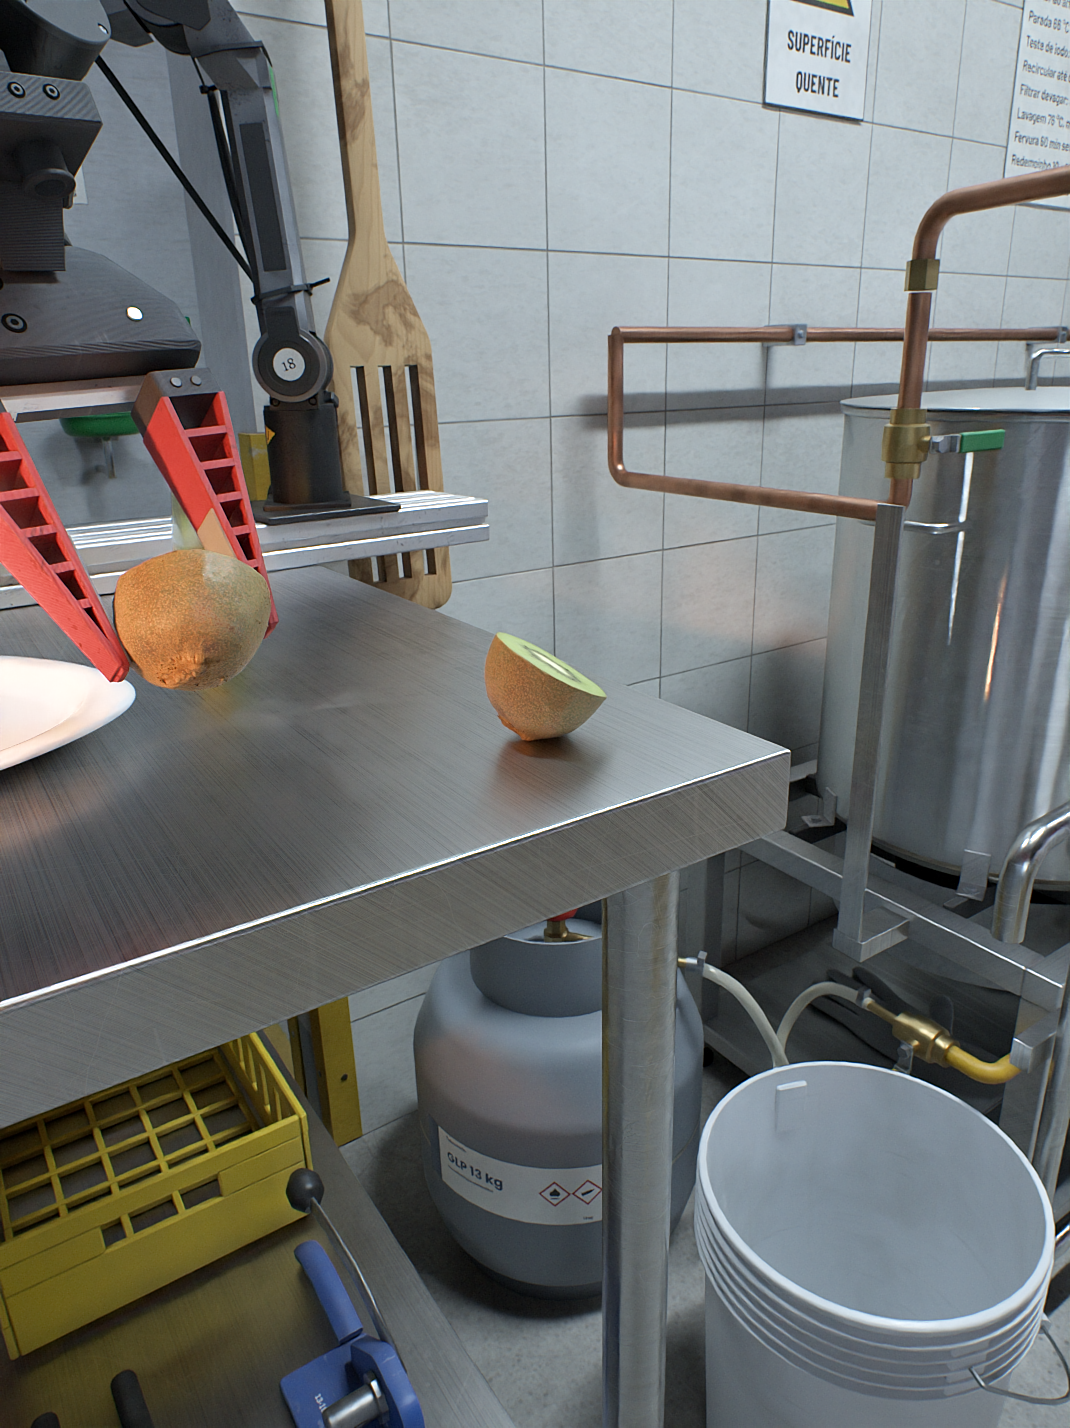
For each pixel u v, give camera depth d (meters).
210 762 0.431
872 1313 1.076
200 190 1.047
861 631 1.215
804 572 1.640
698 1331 1.125
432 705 0.497
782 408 1.510
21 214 0.343
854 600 1.223
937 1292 1.008
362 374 1.017
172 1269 0.959
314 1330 0.923
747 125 1.330
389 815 0.376
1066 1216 1.098
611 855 0.384
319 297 1.070
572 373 1.279
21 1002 0.270
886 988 1.565
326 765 0.425
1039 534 1.023
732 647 1.590
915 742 1.170
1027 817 1.121
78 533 0.805
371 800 0.389
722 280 1.378
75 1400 0.863
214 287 1.074
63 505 3.617
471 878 0.347
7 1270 0.861
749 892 1.791
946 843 1.175
